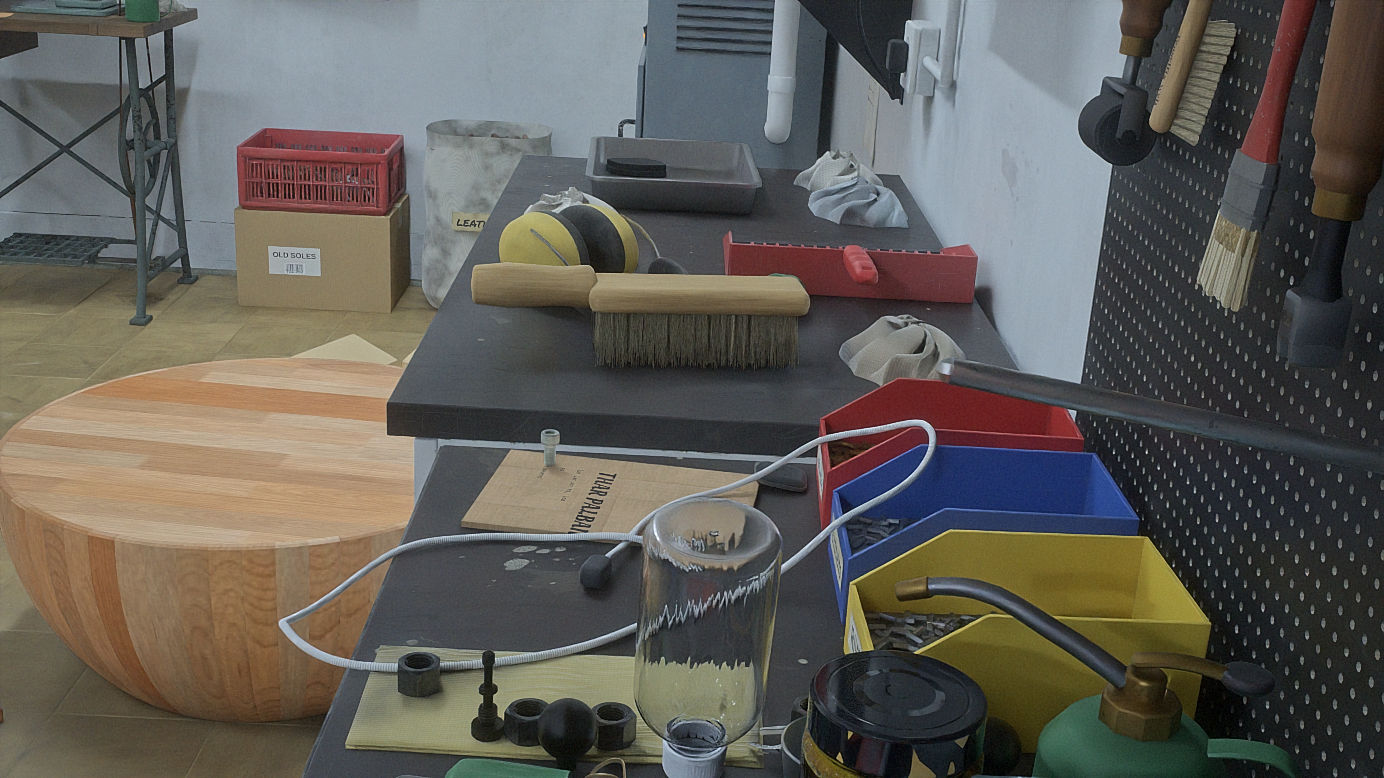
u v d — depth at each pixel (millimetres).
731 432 1196
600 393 1234
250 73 4379
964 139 1756
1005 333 1489
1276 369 745
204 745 2242
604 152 2072
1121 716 655
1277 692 724
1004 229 1518
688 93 3238
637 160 2036
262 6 4318
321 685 2233
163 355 3843
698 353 1300
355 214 4190
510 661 819
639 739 758
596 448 1201
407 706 775
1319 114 629
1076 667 754
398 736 749
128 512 2148
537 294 1281
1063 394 558
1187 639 751
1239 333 796
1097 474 942
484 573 924
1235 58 822
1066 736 666
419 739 748
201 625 2106
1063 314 1273
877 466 991
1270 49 774
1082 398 559
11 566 2737
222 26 4337
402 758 736
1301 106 732
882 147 2460
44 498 2177
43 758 2188
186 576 2071
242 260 4225
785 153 3279
